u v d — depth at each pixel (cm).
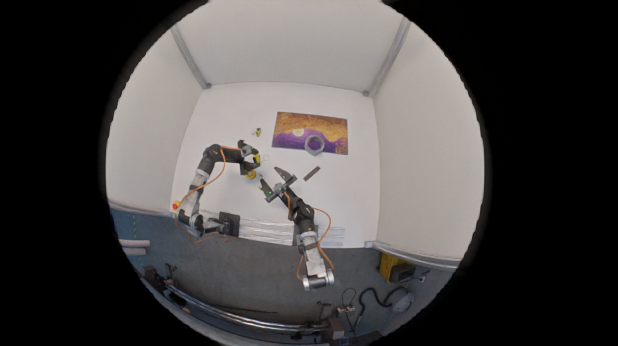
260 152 97.5
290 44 75.3
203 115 104.8
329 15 49.6
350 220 88.0
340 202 90.5
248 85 110.7
